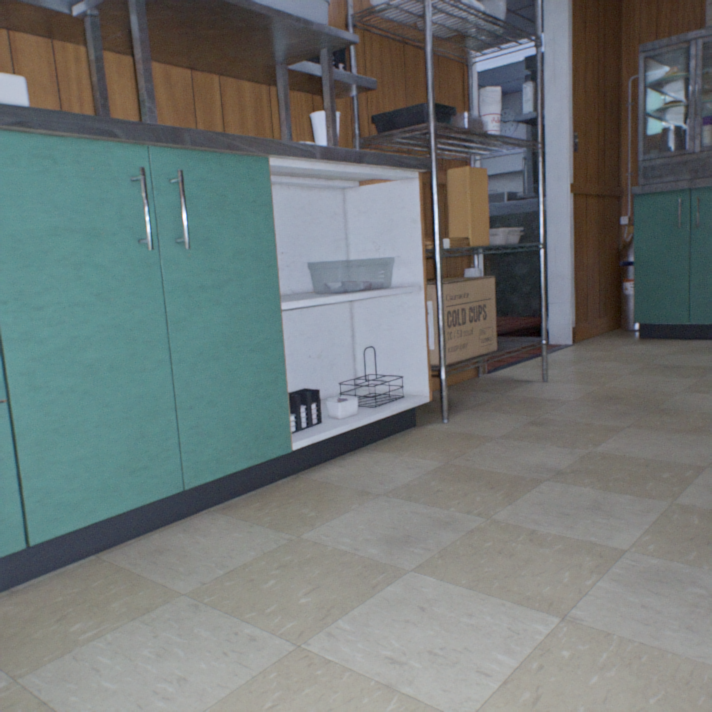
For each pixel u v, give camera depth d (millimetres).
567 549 1368
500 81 6793
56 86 1681
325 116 1869
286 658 1056
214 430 1614
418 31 2814
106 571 1406
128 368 1434
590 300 4359
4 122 1206
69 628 1192
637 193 4049
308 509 1674
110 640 1144
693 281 3908
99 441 1391
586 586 1218
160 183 1474
